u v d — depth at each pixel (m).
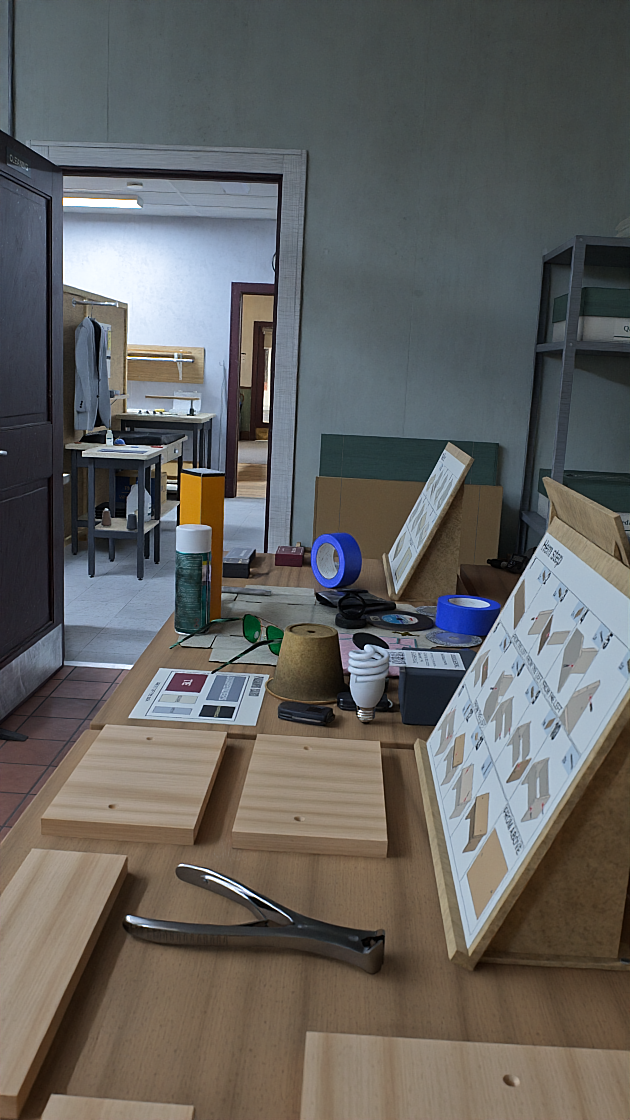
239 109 3.506
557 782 0.724
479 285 3.603
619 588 0.795
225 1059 0.622
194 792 0.977
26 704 3.555
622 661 0.717
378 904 0.818
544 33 3.410
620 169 3.497
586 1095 0.580
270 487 3.782
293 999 0.687
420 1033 0.657
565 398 3.122
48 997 0.647
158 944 0.745
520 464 3.737
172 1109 0.554
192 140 3.535
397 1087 0.581
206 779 1.010
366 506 3.617
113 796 0.958
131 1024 0.651
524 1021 0.674
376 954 0.716
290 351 3.669
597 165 3.497
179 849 0.895
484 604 1.752
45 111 3.532
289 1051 0.633
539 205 3.535
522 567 2.254
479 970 0.731
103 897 0.775
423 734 1.216
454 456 2.072
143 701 1.282
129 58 3.483
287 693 1.320
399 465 3.710
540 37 3.413
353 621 1.688
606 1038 0.659
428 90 3.467
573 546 0.969
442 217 3.557
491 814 0.824
